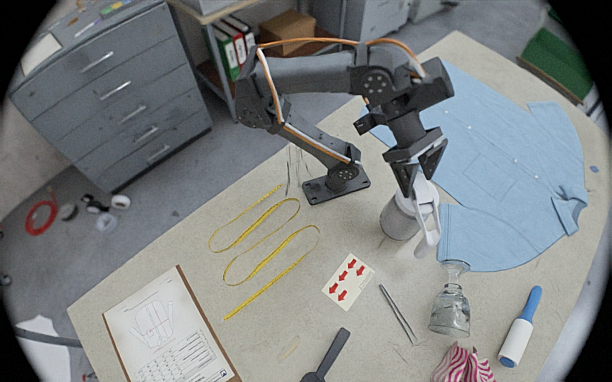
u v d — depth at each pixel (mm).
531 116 908
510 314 605
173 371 564
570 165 803
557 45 1752
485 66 1045
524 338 535
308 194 760
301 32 2046
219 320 616
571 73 1542
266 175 806
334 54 455
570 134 870
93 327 608
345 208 749
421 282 651
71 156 1352
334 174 672
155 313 623
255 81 483
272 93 484
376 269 669
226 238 715
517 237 693
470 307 618
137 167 1721
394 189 775
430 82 404
